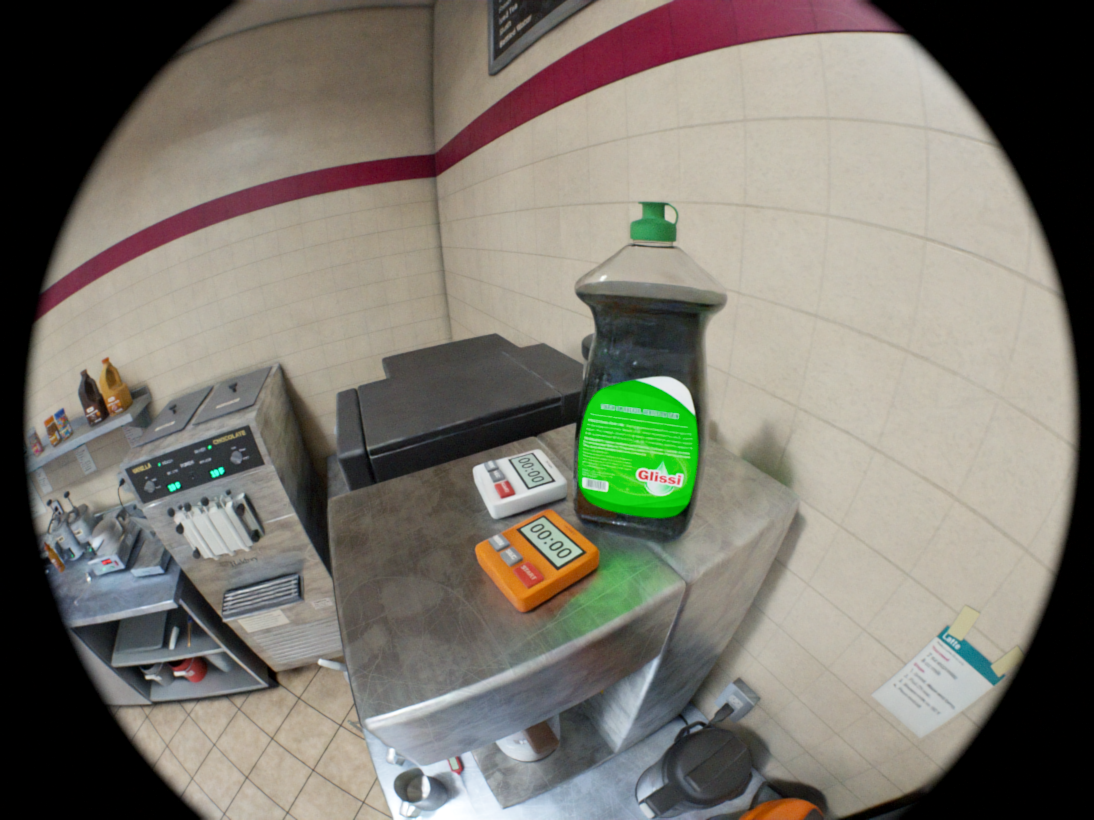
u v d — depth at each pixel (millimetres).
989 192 120
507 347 951
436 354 932
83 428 818
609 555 318
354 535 339
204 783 690
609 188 565
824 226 294
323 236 1305
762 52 245
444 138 1215
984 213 135
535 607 274
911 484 273
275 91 873
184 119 689
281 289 1304
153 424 938
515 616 266
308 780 963
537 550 299
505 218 940
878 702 297
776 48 228
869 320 285
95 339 818
